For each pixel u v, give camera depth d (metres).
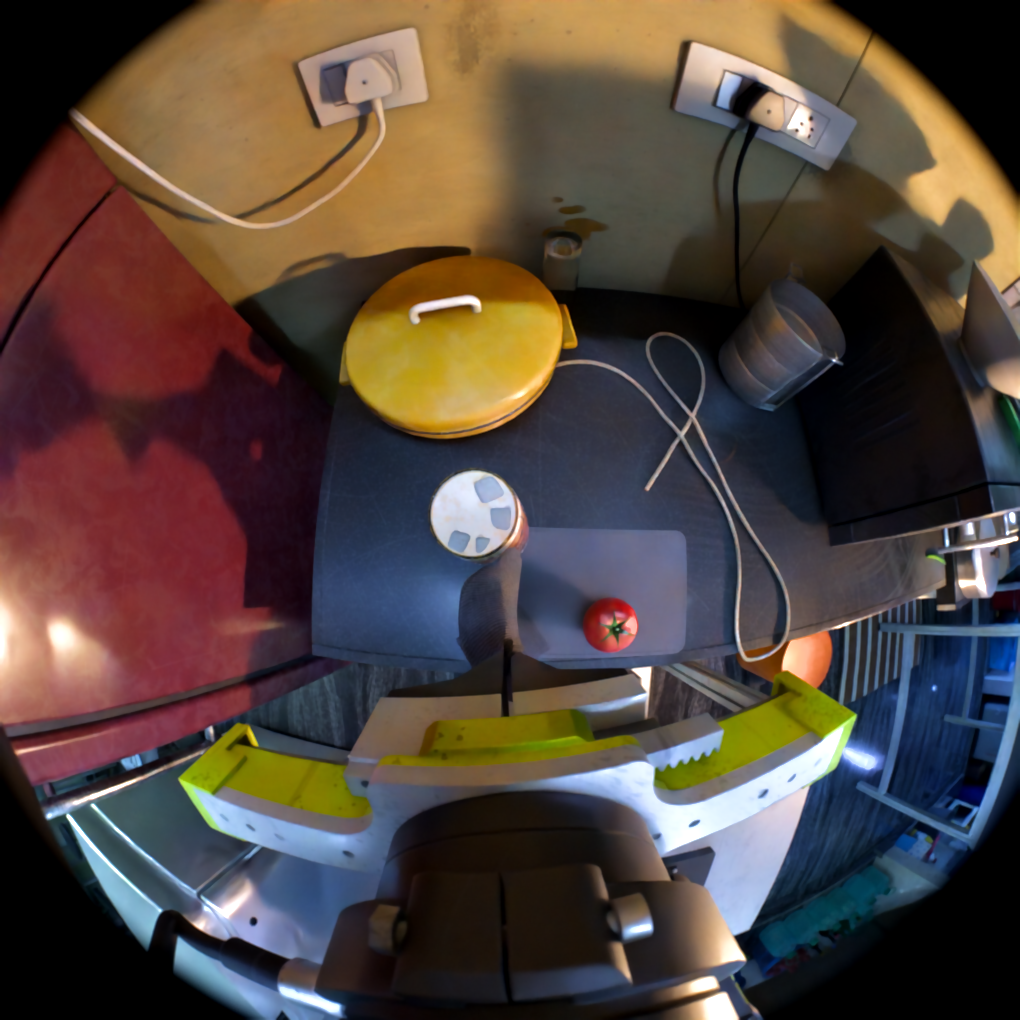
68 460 0.134
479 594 0.185
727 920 0.188
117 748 0.126
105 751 0.110
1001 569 0.264
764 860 0.222
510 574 0.229
